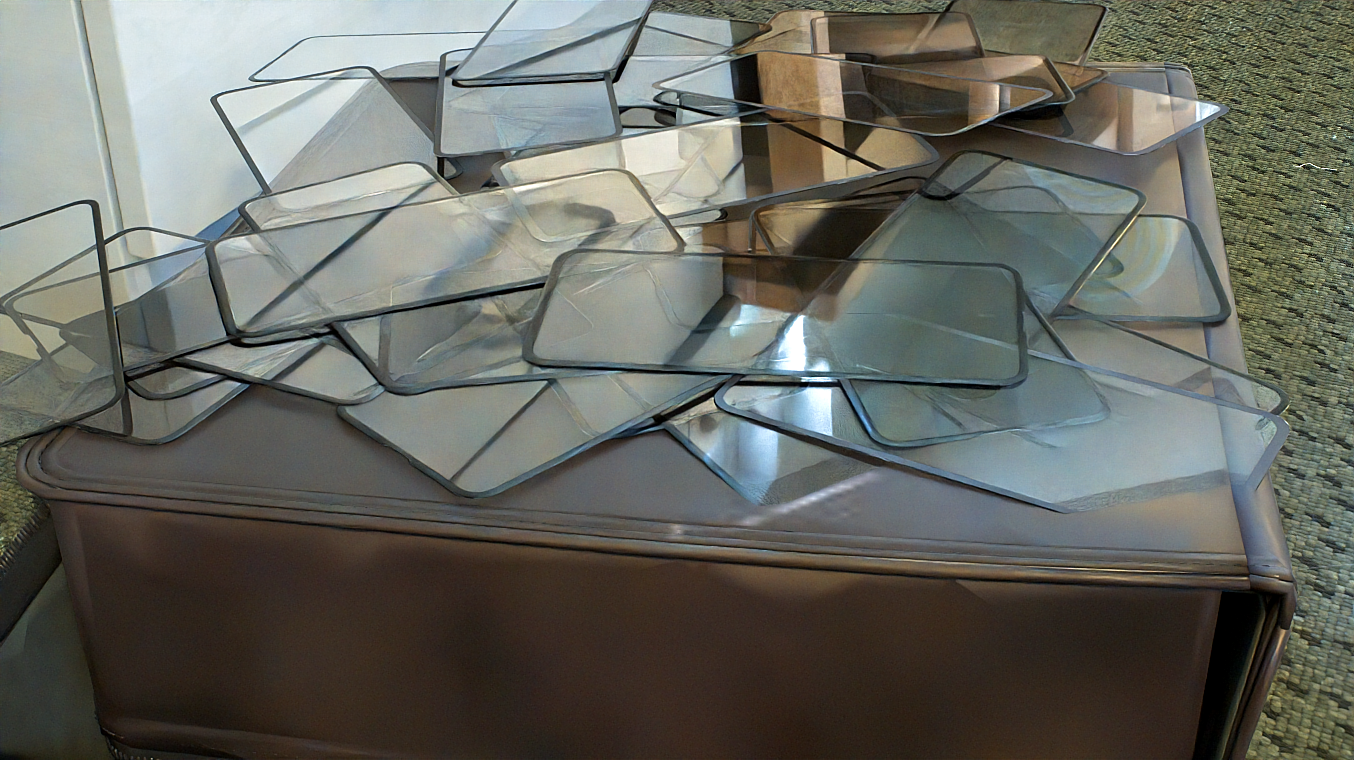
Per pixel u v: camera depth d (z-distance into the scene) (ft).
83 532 1.609
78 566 1.635
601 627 1.565
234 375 1.716
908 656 1.526
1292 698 2.298
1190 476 1.534
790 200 2.051
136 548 1.608
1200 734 1.564
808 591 1.508
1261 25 4.253
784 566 1.472
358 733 1.681
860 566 1.456
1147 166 2.082
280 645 1.640
